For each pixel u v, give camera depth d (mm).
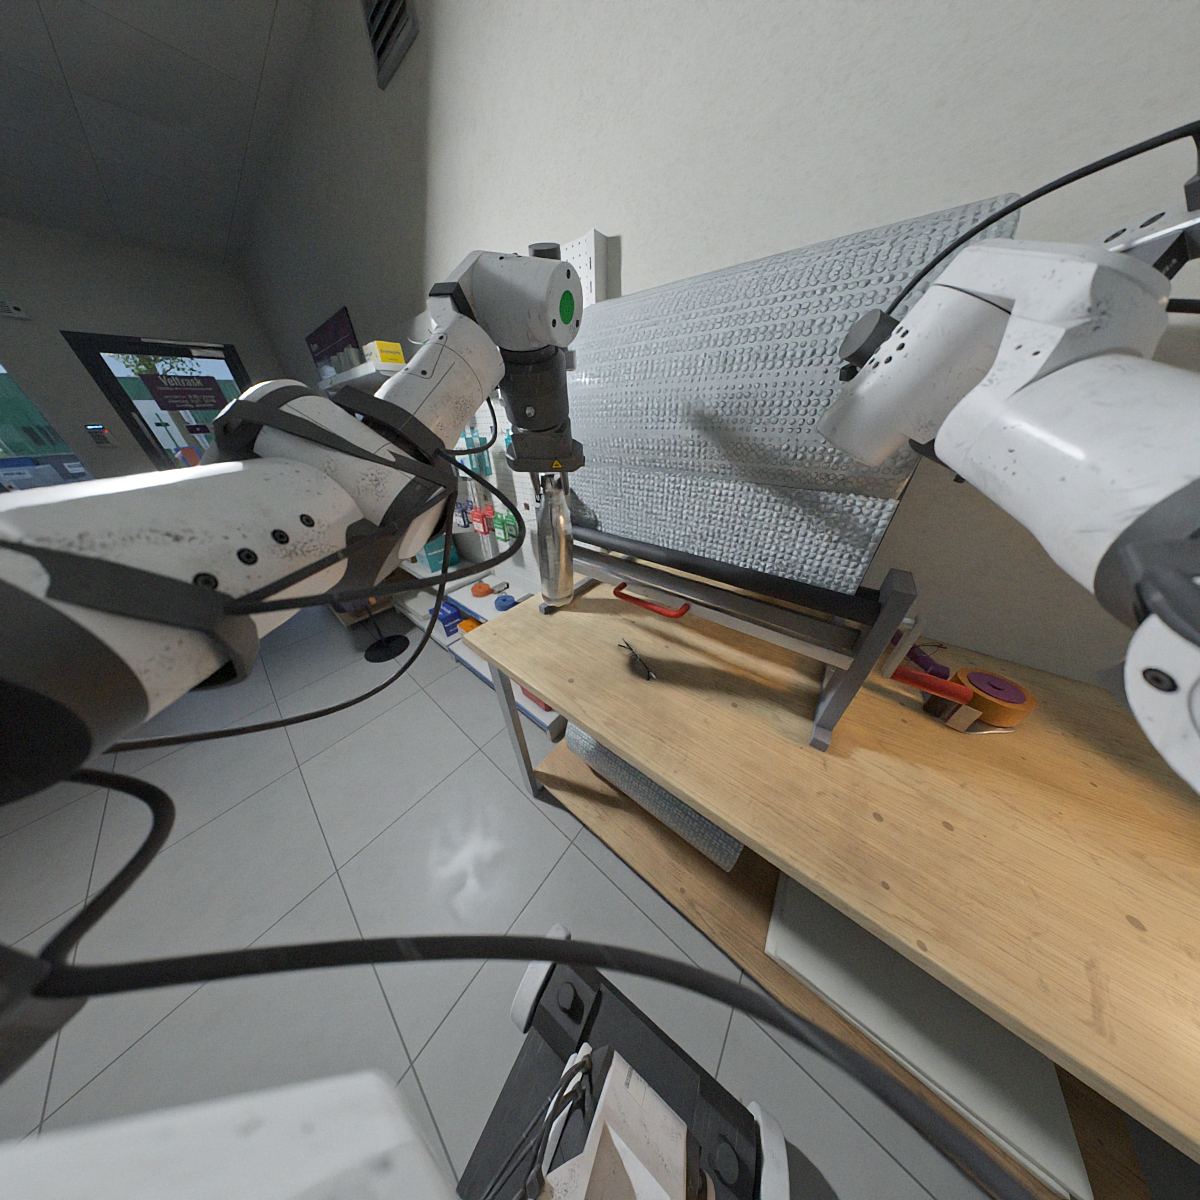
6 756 84
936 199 481
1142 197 383
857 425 224
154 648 103
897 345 198
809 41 489
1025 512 138
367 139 1171
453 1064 692
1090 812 399
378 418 230
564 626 815
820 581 452
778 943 717
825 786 447
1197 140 146
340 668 1889
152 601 100
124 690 96
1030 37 384
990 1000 272
